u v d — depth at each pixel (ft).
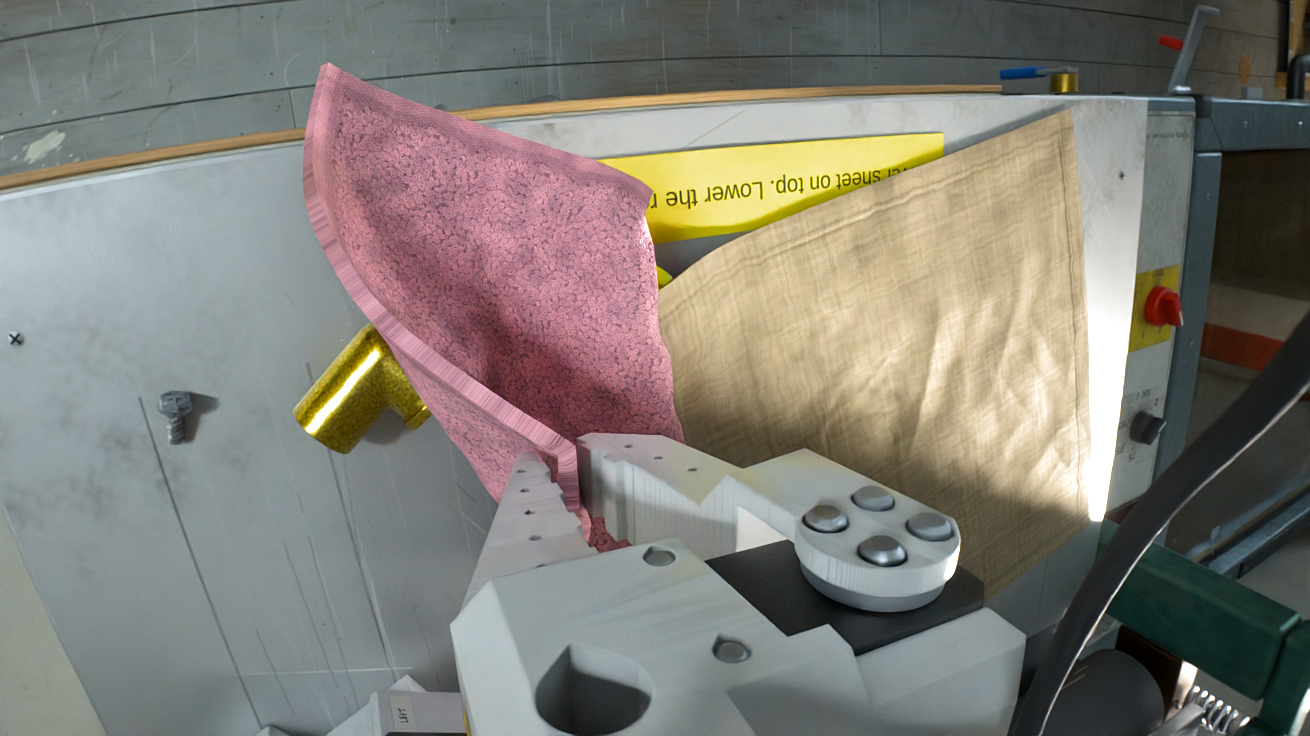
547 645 0.254
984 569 1.199
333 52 3.553
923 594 0.287
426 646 0.815
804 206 0.858
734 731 0.214
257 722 0.754
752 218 0.834
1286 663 1.015
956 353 1.025
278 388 0.676
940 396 1.034
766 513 0.337
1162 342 2.196
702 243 0.819
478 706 0.246
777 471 0.363
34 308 0.566
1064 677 0.204
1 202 0.533
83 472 0.618
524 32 3.916
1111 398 1.235
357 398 0.644
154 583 0.671
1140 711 1.186
